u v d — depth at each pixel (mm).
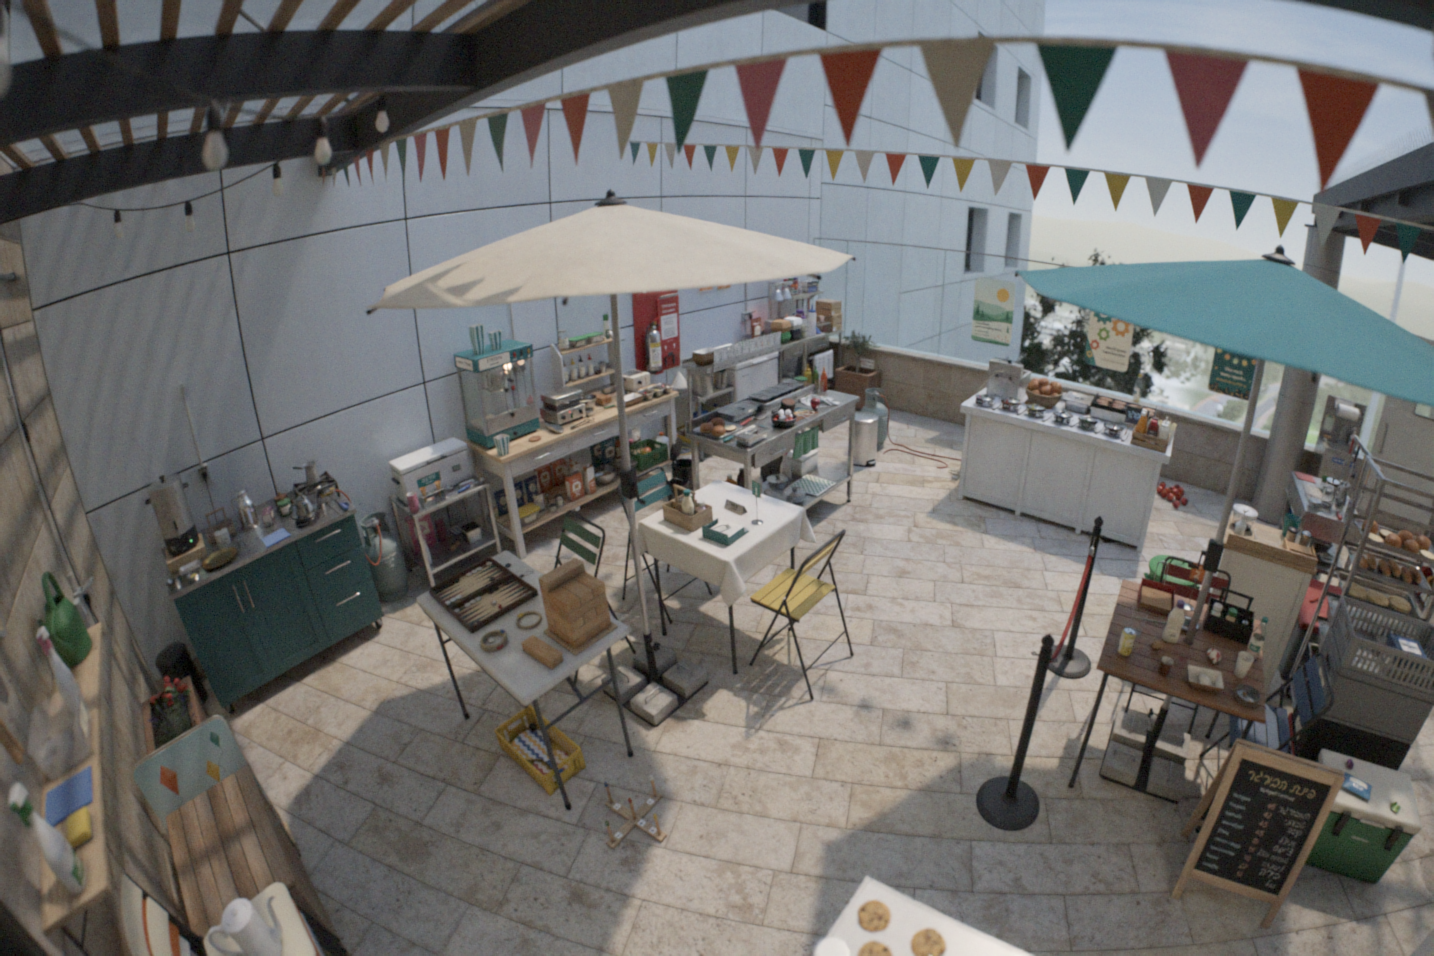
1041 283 2255
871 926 1397
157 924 869
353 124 2313
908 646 3853
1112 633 2749
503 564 2994
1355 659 2474
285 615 2808
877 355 7967
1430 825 2323
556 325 4992
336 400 3385
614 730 3057
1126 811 2708
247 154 1871
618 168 5069
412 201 3515
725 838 2550
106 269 1780
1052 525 5391
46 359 1547
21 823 530
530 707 2948
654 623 3905
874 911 1434
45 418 1486
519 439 4419
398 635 3481
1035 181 3422
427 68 1522
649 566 4183
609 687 3241
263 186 2541
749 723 3200
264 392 2895
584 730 3029
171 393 2318
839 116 1242
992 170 3530
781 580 3596
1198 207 2971
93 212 1619
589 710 3162
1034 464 5300
